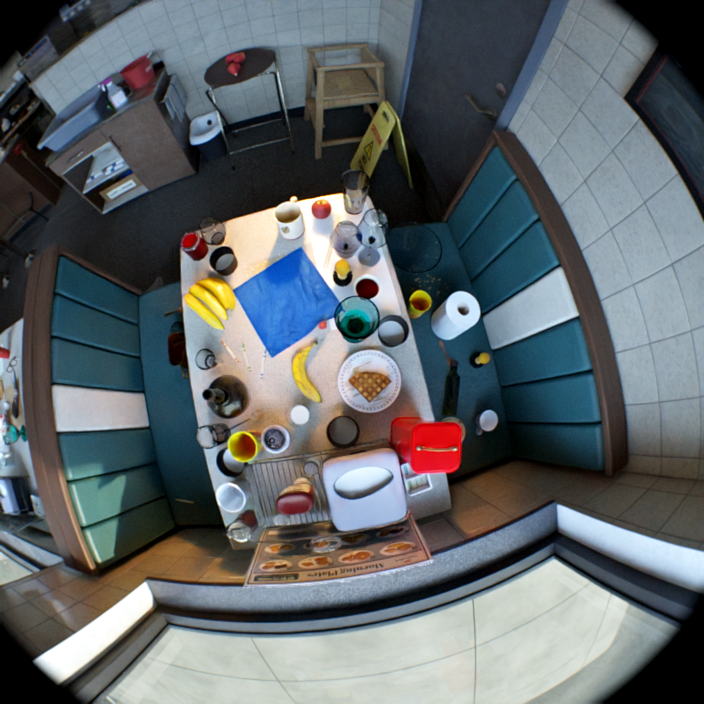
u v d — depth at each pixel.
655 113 0.200
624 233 0.493
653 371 0.479
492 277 1.078
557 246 0.681
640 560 0.267
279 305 0.951
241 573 0.711
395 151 1.946
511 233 0.887
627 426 0.587
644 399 0.517
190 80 1.351
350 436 0.876
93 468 0.735
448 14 0.647
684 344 0.360
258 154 1.950
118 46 0.740
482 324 1.239
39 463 0.562
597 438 0.640
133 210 1.892
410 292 1.263
